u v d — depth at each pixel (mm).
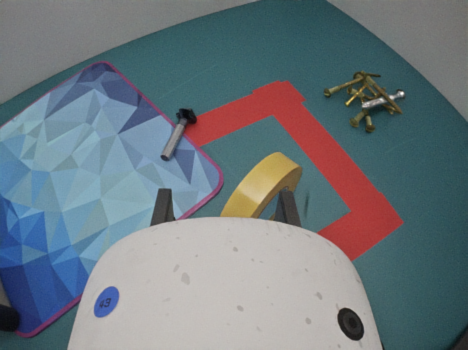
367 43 408
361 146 311
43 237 266
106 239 265
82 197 287
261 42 407
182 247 62
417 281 235
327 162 302
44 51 359
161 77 376
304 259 62
